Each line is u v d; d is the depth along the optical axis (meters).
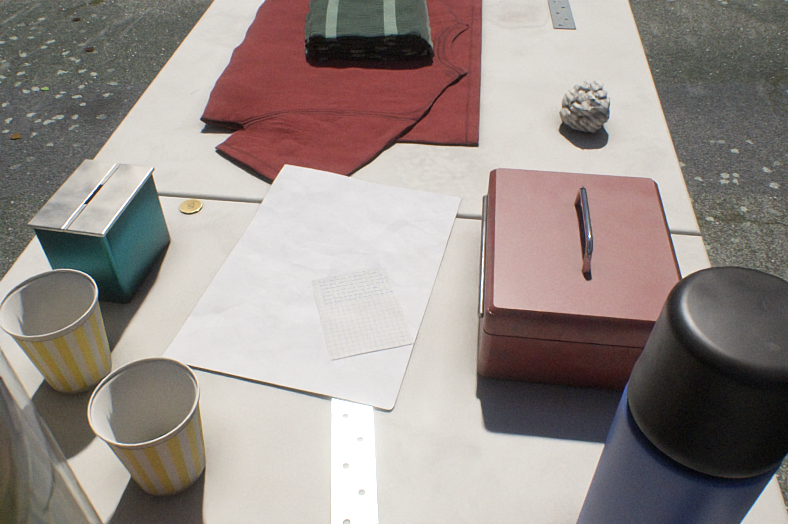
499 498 0.517
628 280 0.566
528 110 0.922
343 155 0.836
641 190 0.655
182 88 0.966
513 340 0.559
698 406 0.293
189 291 0.676
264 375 0.599
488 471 0.534
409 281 0.685
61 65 2.574
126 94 2.418
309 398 0.584
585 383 0.584
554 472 0.533
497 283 0.564
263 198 0.785
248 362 0.610
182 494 0.520
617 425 0.355
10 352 0.621
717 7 2.944
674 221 0.753
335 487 0.522
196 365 0.606
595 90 0.862
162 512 0.510
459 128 0.876
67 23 2.839
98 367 0.583
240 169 0.825
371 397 0.581
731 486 0.315
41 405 0.579
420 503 0.515
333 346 0.622
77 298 0.590
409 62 1.001
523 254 0.589
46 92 2.429
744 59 2.601
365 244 0.725
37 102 2.379
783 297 0.300
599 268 0.577
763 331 0.286
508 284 0.563
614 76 0.989
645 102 0.937
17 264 0.705
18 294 0.563
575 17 1.134
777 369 0.272
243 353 0.618
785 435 0.295
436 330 0.639
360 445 0.549
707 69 2.544
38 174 2.073
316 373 0.601
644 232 0.610
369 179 0.810
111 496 0.519
